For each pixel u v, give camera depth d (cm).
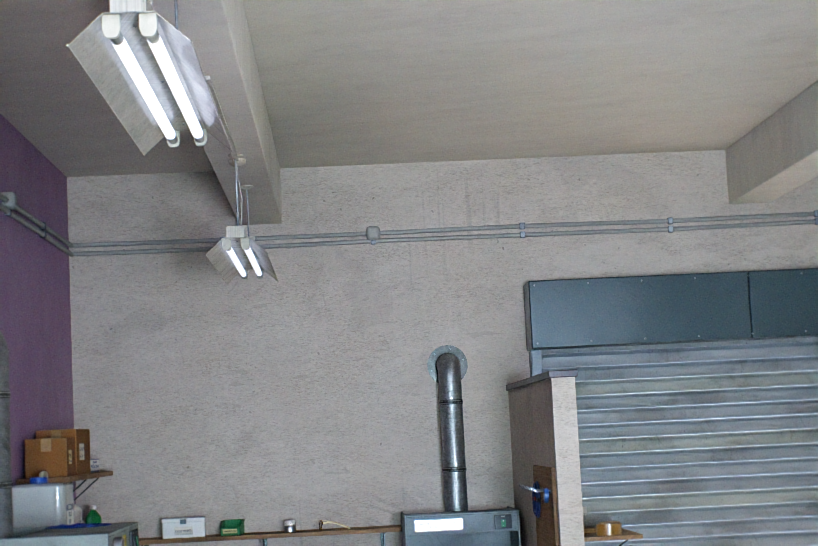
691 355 886.7
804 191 908.5
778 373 888.5
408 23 597.1
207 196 895.6
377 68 667.3
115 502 877.2
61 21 570.9
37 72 645.4
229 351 887.6
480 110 764.6
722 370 886.6
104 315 887.0
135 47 352.6
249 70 581.8
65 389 858.3
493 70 681.4
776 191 863.9
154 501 878.1
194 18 458.0
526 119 792.2
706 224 904.5
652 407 884.4
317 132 799.4
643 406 883.9
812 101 741.8
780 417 885.9
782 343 890.6
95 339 885.5
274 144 821.7
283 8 568.1
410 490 883.8
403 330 892.3
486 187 901.9
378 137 820.6
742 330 873.1
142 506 877.6
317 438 884.7
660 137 859.9
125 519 876.5
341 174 899.6
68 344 874.4
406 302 893.9
